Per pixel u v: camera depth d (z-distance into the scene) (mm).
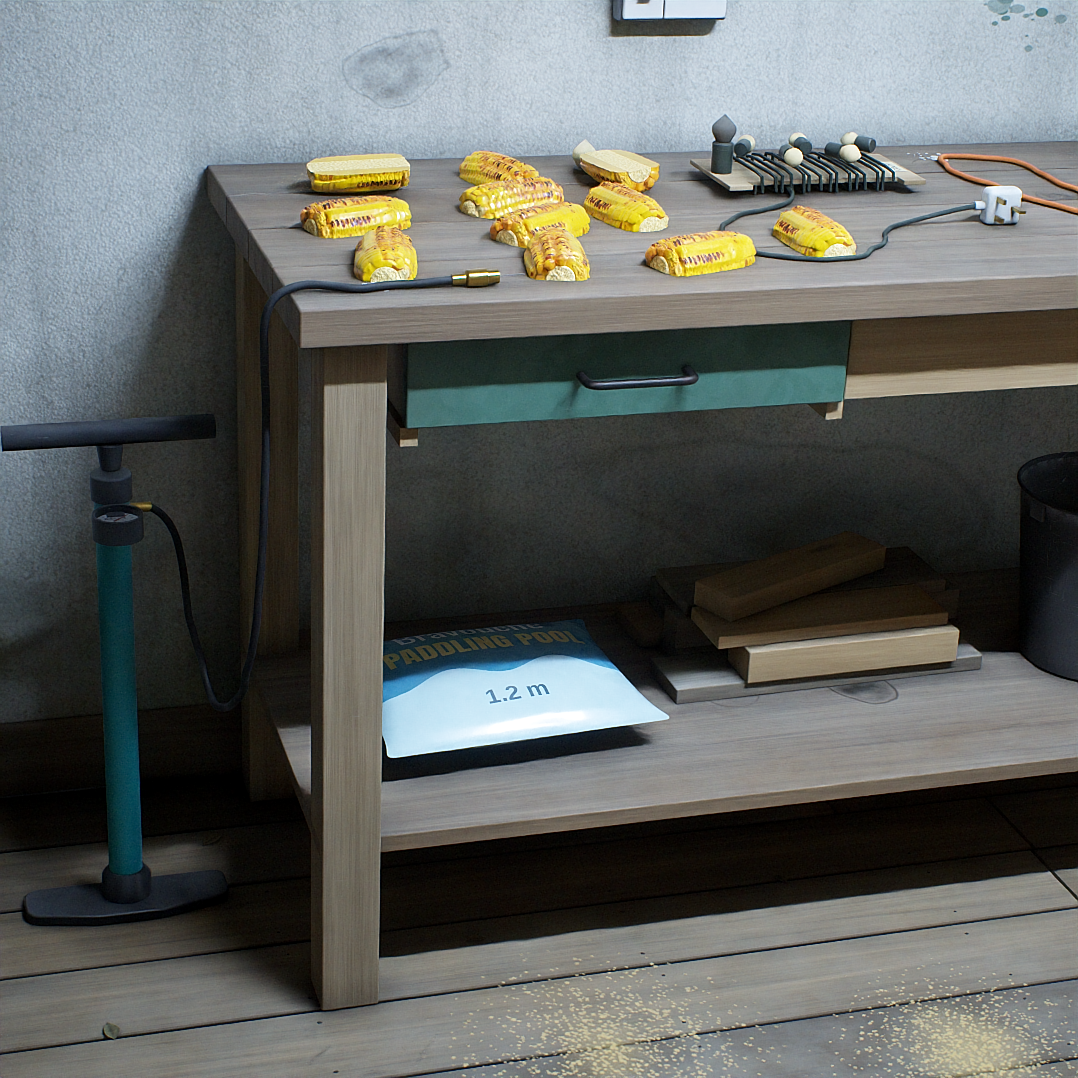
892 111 2966
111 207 2717
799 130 2939
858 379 2454
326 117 2750
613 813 2574
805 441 3126
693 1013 2586
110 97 2665
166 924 2715
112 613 2580
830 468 3155
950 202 2699
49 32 2615
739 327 2376
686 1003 2605
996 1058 2525
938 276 2391
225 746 3048
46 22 2610
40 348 2760
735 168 2733
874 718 2813
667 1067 2488
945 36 2946
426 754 2677
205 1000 2571
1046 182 2817
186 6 2649
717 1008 2598
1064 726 2813
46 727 2960
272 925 2722
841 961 2699
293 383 2776
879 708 2839
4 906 2737
